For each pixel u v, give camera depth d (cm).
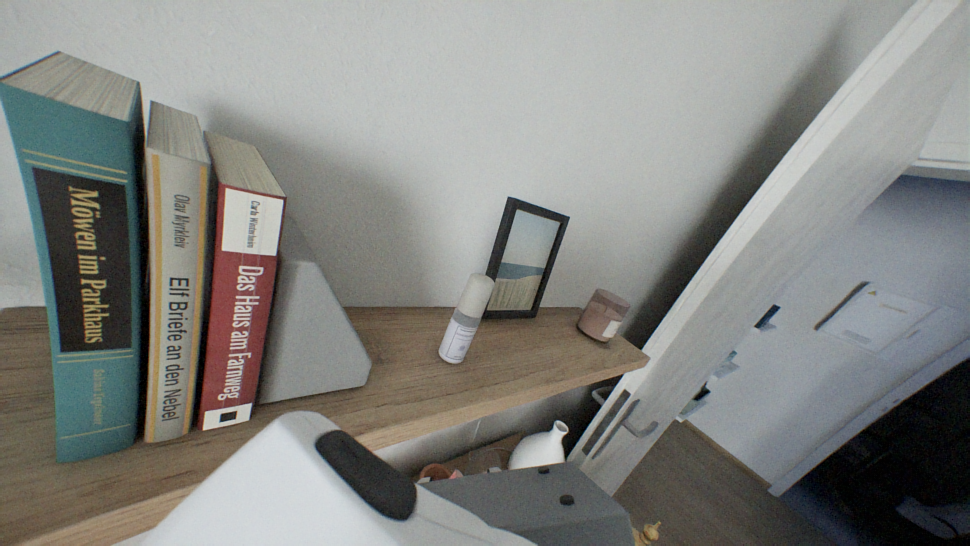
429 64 33.5
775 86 77.8
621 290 91.2
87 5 22.3
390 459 68.7
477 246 50.6
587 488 14.6
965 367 370.5
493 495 14.9
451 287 52.1
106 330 17.2
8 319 26.1
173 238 16.6
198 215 16.7
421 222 42.6
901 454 395.0
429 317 48.2
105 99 15.7
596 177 58.4
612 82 48.9
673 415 153.4
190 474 20.8
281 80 28.0
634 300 100.8
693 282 72.4
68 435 19.1
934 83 73.0
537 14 37.3
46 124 13.3
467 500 14.7
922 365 231.5
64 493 18.8
